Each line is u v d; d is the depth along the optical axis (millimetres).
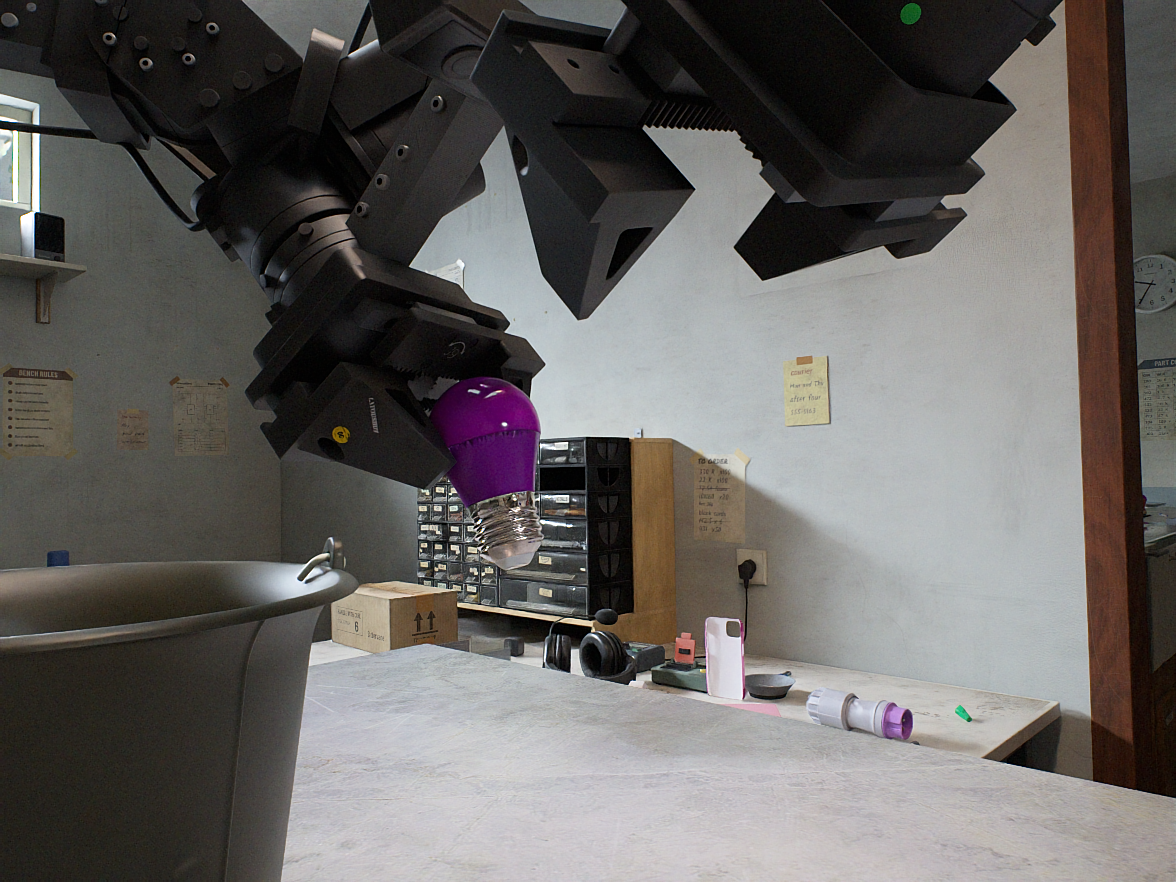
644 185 180
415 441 314
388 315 320
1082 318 1529
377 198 348
